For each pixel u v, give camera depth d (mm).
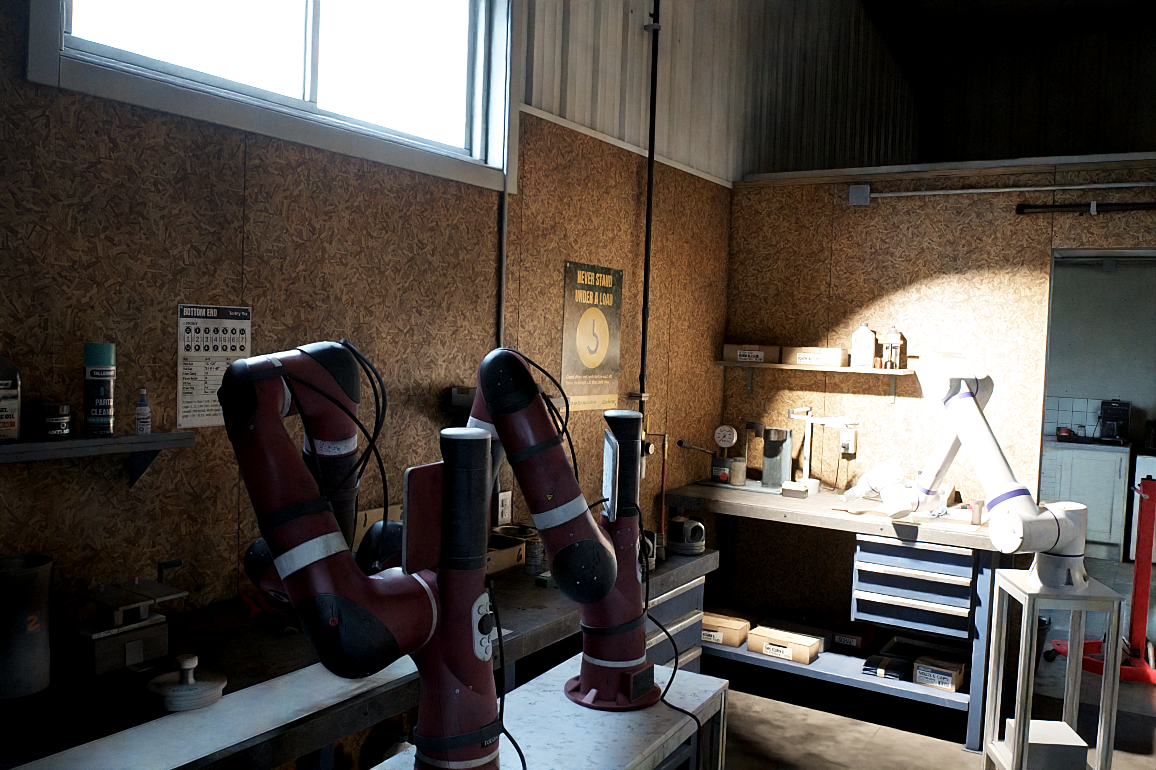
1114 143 7678
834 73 6417
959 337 4415
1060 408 7934
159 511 2272
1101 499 7293
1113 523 7244
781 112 5570
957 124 8344
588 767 1659
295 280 2588
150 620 1997
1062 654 4772
